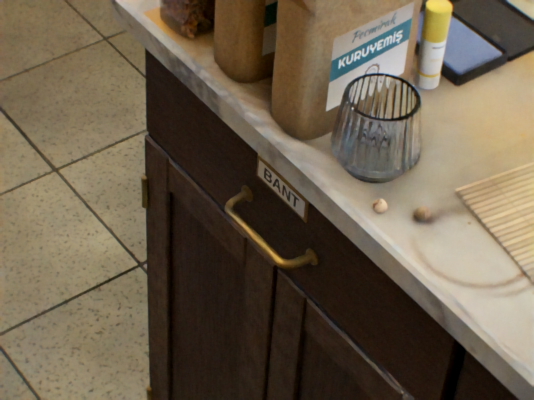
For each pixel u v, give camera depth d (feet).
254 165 4.310
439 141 4.004
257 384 5.011
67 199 7.922
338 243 4.061
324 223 4.082
